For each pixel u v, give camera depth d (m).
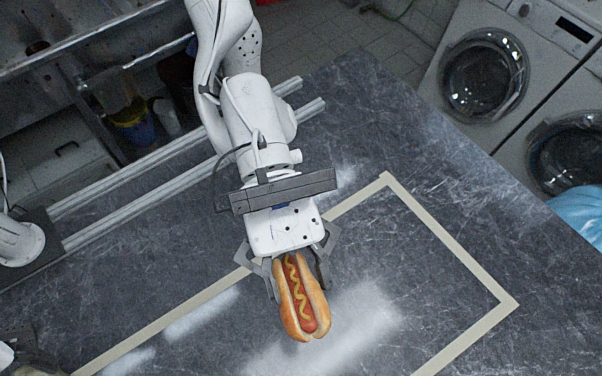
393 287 0.790
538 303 0.767
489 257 0.813
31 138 1.592
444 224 0.849
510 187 0.885
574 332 0.741
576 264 0.800
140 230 0.863
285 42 2.368
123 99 1.347
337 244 0.835
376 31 2.391
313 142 0.957
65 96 1.276
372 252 0.825
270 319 0.768
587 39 1.194
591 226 1.081
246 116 0.395
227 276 0.810
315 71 1.062
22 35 1.341
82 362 0.741
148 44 1.312
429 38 2.283
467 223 0.848
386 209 0.869
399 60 2.273
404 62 2.265
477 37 1.466
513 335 0.742
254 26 0.658
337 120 0.985
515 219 0.849
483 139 1.770
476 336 0.743
